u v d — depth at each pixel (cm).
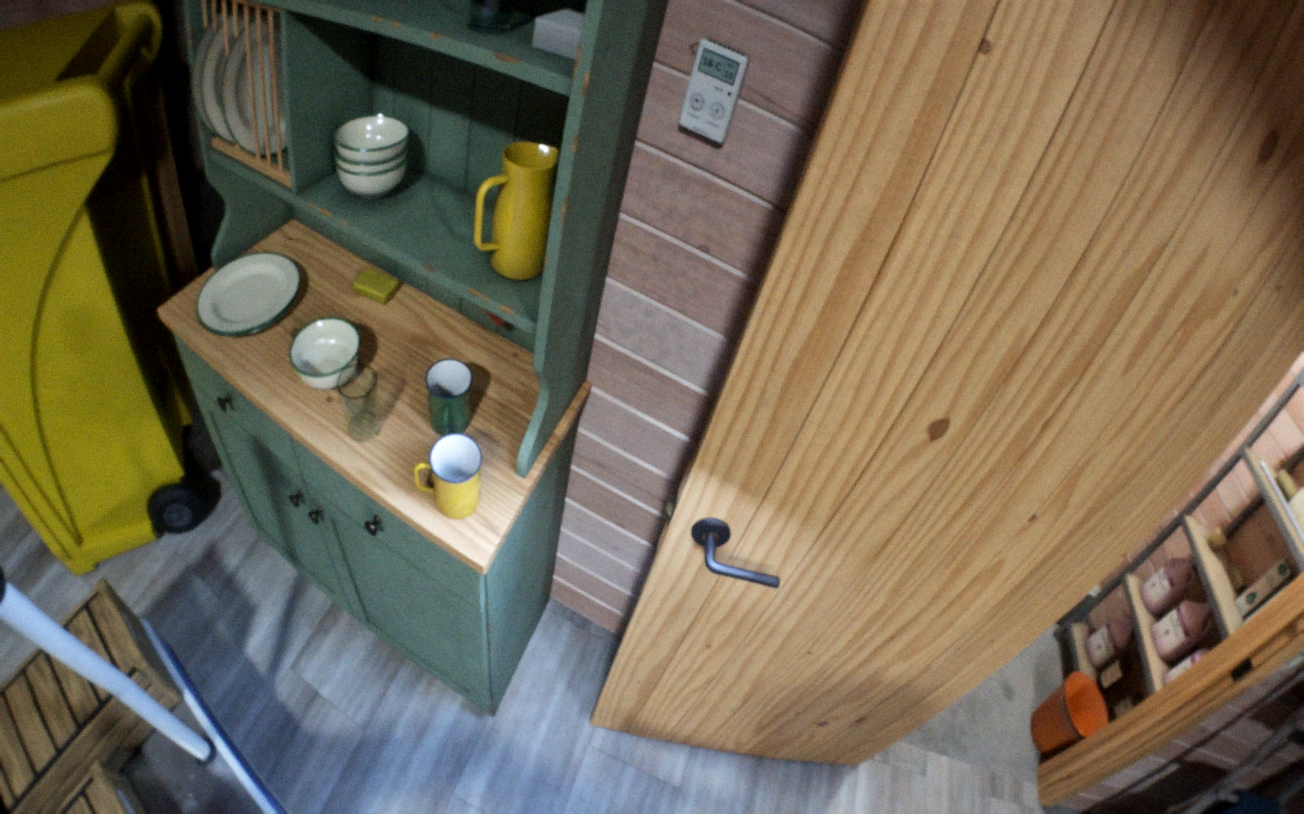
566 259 73.9
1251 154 39.1
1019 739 178.4
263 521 126.5
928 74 43.2
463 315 114.2
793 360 63.8
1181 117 39.5
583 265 82.7
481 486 89.0
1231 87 35.9
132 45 81.9
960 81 43.0
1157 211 46.1
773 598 94.7
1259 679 94.4
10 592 31.3
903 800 153.5
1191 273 49.4
